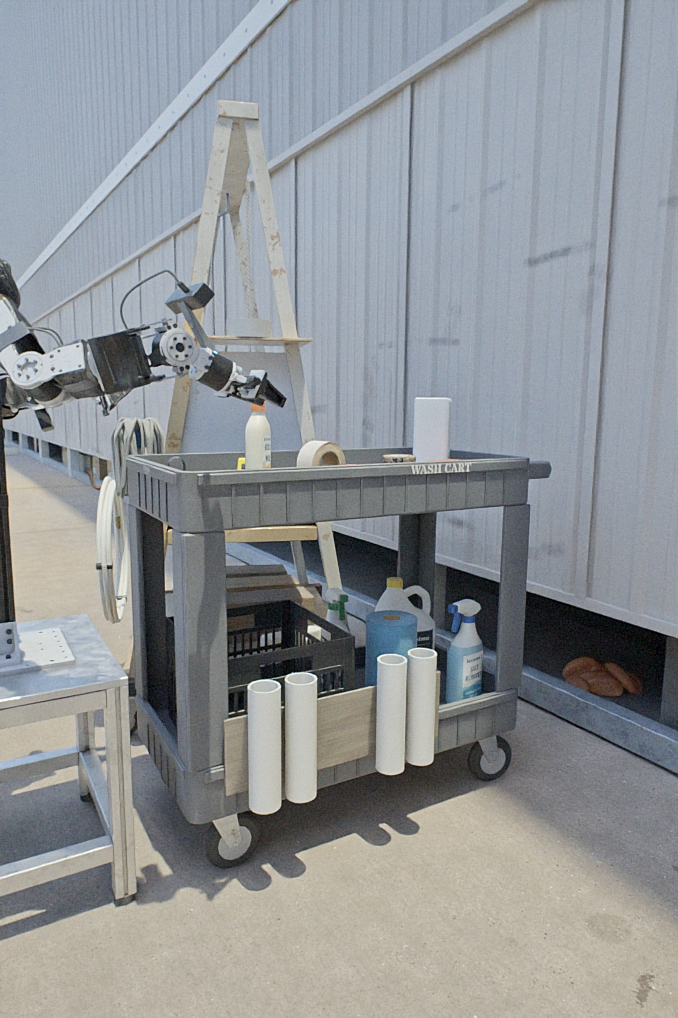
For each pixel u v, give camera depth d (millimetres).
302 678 1399
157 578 1698
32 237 10089
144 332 5645
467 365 2394
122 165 5755
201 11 4132
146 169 5295
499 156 2195
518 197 2142
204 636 1306
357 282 2939
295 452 1840
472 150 2298
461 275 2385
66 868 1284
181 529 1271
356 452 1934
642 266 1800
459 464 1546
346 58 2887
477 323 2326
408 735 1529
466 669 1754
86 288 7177
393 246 2705
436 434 1799
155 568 1692
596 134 1875
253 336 1847
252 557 4124
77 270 7664
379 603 1907
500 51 2162
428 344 2563
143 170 5361
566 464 2059
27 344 1103
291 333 1945
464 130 2321
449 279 2438
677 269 1719
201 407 1943
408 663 1512
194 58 4309
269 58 3452
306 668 1951
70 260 7900
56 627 1569
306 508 1375
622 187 1832
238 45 3701
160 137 4895
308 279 3294
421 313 2588
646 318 1801
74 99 7174
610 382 1908
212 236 1864
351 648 1549
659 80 1723
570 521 2047
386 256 2748
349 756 1498
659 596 1828
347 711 1479
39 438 10868
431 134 2467
